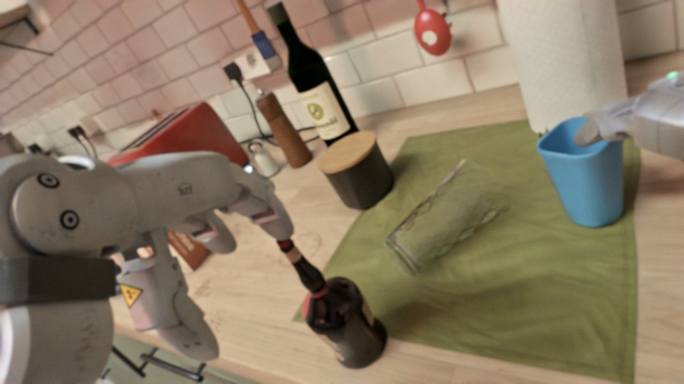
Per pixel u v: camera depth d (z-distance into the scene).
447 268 0.484
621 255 0.397
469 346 0.393
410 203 0.619
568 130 0.436
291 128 0.876
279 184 0.890
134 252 0.251
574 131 0.436
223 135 1.000
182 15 1.040
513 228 0.487
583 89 0.531
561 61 0.518
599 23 0.494
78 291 0.169
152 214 0.223
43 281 0.157
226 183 0.267
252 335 0.546
